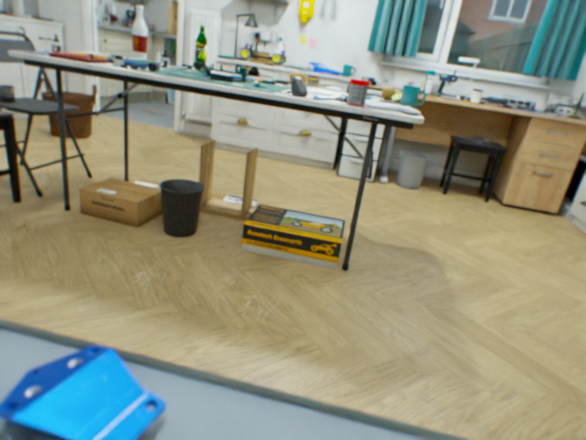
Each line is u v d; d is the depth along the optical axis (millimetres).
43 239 1826
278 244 1945
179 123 4218
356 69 3741
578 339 1675
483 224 2866
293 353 1358
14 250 1708
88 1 3992
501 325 1693
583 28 3185
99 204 2075
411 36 3464
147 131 4099
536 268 2285
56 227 1947
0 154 2820
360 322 1574
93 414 175
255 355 1324
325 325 1525
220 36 3868
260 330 1445
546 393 1349
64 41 4170
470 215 3016
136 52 2337
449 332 1595
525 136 3146
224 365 1264
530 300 1928
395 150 3916
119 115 4653
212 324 1439
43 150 3040
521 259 2375
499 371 1419
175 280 1666
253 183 2416
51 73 4073
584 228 3014
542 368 1467
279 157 3734
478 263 2238
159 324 1400
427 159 3343
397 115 1587
